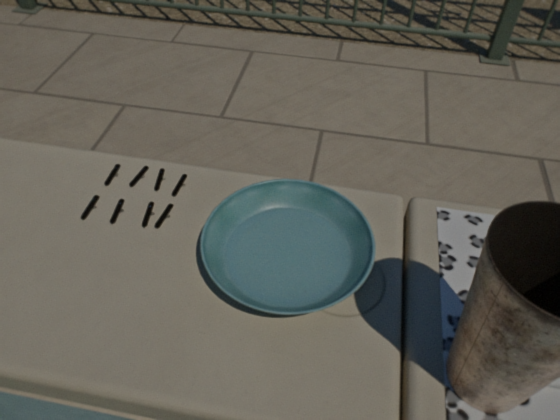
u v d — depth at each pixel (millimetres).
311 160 1308
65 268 411
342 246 427
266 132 1390
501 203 1208
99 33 1792
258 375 348
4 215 452
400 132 1402
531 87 1584
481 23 1904
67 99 1490
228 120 1427
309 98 1515
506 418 329
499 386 294
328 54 1709
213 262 400
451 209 465
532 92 1563
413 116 1458
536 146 1367
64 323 374
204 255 392
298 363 355
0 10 1904
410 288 406
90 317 378
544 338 238
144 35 1783
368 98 1522
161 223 444
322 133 1395
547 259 301
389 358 359
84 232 439
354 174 1273
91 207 456
